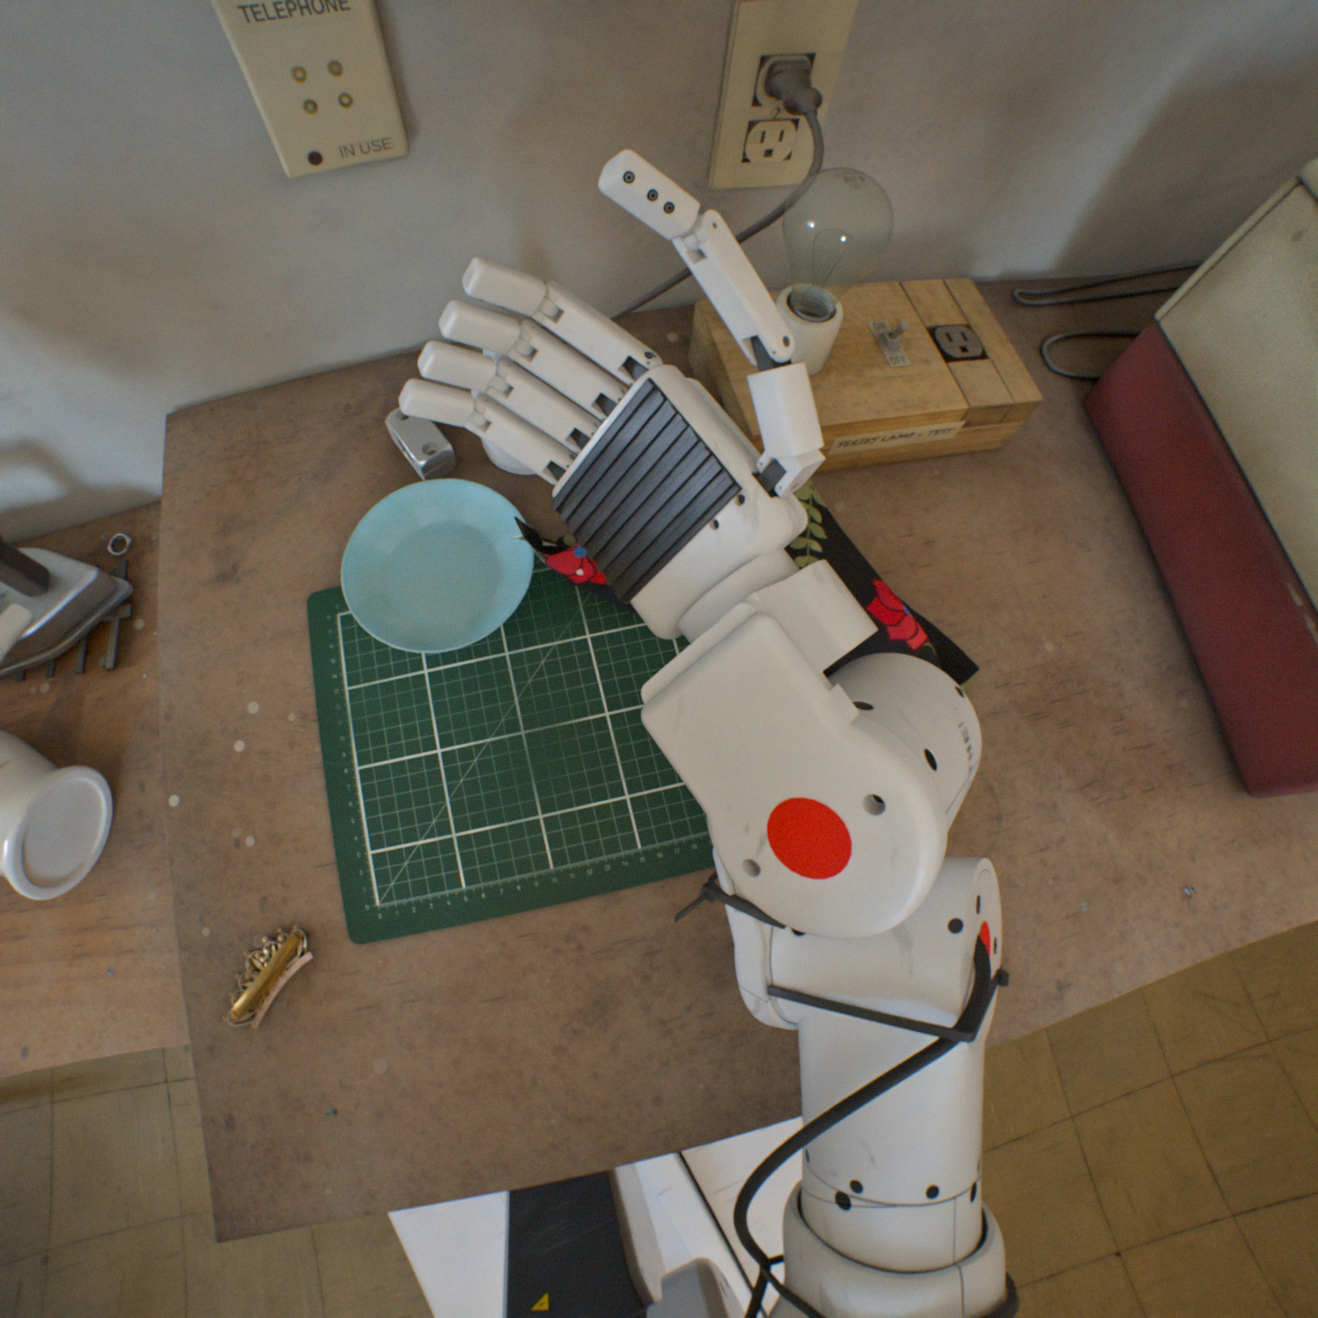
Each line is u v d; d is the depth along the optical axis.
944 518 0.458
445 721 0.405
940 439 0.449
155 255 0.366
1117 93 0.398
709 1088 0.347
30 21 0.263
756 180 0.415
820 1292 0.233
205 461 0.463
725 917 0.376
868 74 0.358
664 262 0.477
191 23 0.272
